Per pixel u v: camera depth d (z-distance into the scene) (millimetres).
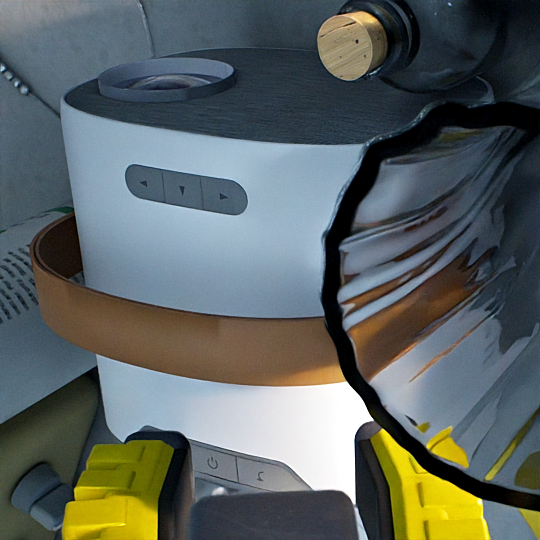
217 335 330
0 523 531
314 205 330
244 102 359
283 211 333
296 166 325
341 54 298
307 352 330
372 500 252
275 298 346
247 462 379
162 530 233
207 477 390
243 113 349
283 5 416
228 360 333
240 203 336
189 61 394
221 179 335
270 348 329
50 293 359
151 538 229
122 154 348
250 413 369
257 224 337
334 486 373
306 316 346
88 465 253
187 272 355
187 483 260
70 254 400
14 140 504
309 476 373
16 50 481
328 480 372
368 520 260
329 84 375
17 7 471
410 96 361
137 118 347
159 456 255
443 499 239
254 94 367
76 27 462
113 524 231
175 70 396
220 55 410
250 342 329
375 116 344
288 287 343
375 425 266
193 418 381
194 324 330
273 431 369
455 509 238
